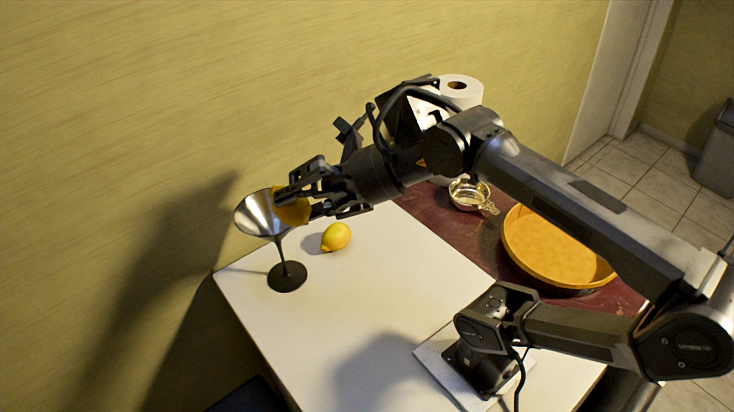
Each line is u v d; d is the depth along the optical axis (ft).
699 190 6.521
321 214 1.880
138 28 1.560
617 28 5.582
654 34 6.236
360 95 2.594
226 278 2.476
